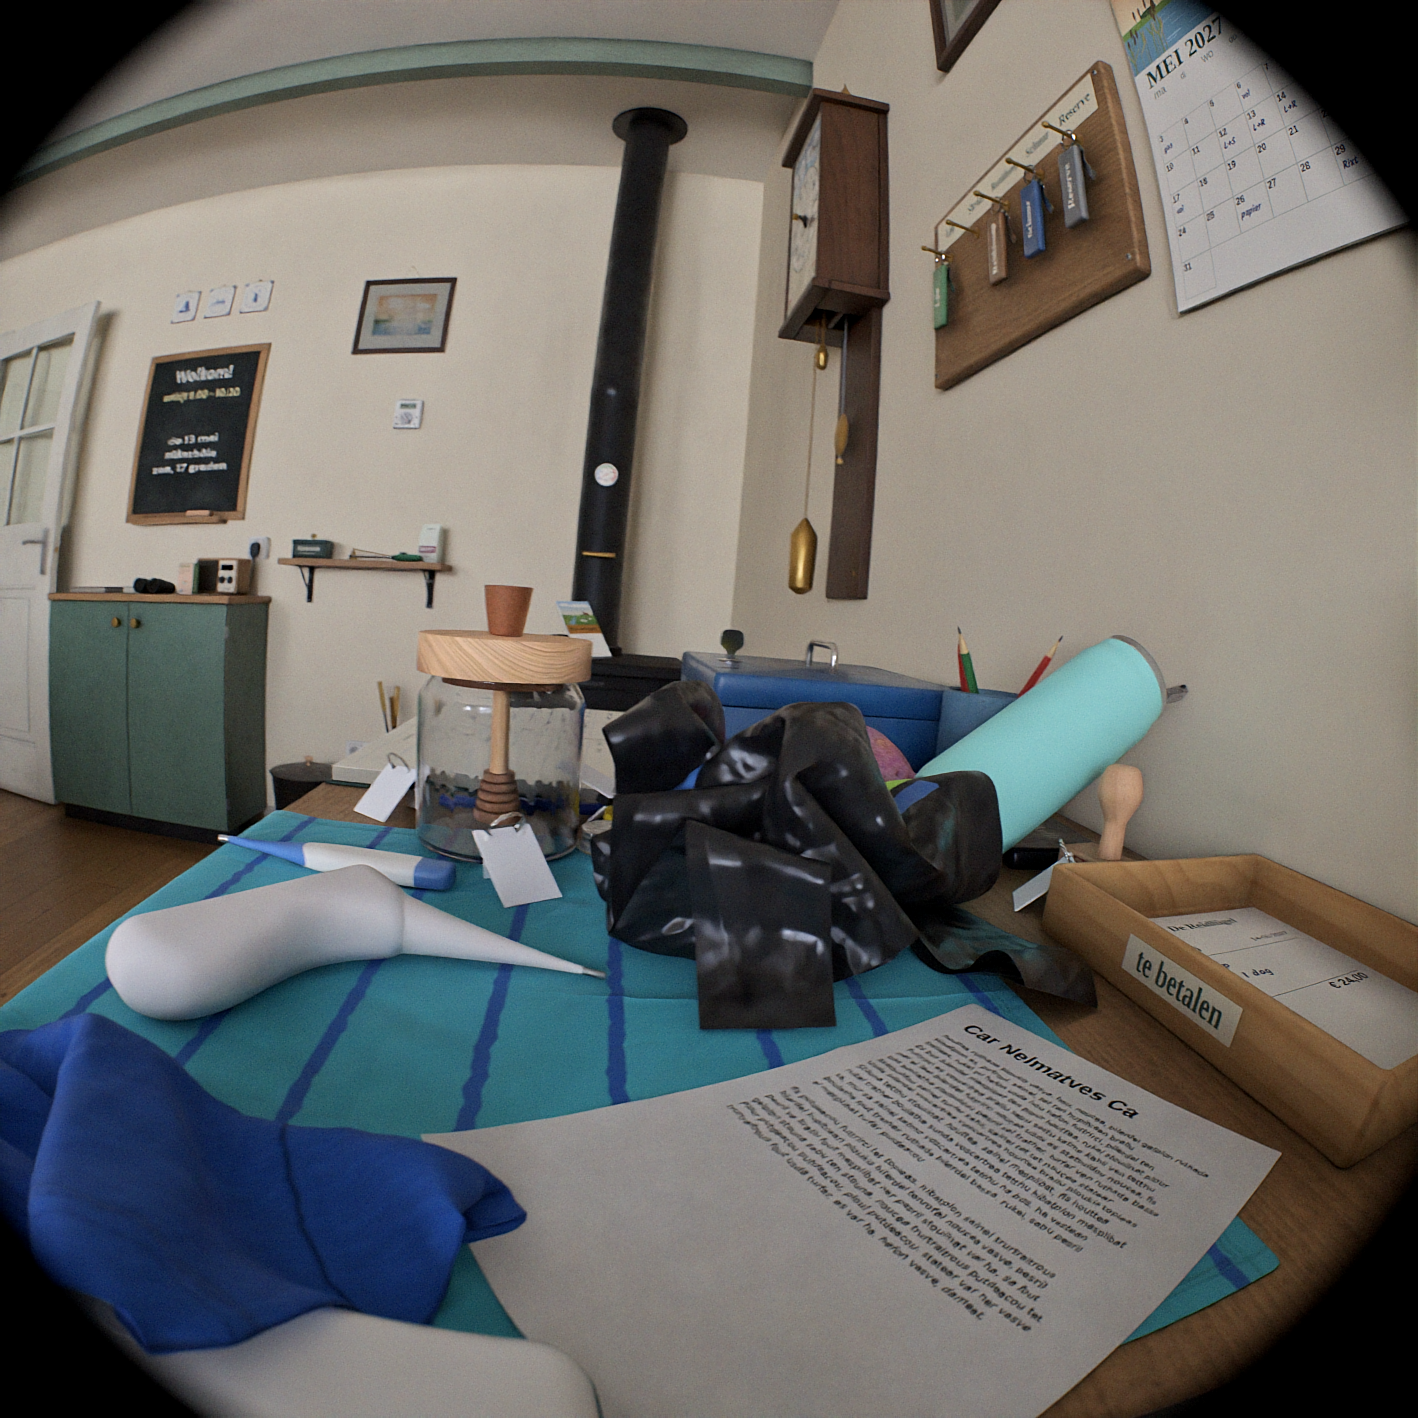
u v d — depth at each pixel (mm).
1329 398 312
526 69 1646
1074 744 437
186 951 195
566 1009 262
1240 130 314
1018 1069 230
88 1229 63
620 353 2176
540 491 2585
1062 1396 92
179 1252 77
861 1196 169
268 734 2583
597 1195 164
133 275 2254
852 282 1133
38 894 1598
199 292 2311
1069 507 642
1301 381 334
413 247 2410
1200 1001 232
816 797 314
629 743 342
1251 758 400
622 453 2227
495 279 2465
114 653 2147
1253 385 382
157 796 2225
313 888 255
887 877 319
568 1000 269
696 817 319
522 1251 140
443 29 1492
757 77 1678
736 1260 144
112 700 2165
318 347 2424
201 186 2137
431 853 410
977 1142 189
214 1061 184
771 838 304
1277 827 369
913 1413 95
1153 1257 127
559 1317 121
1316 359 316
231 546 2483
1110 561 577
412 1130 179
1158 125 406
